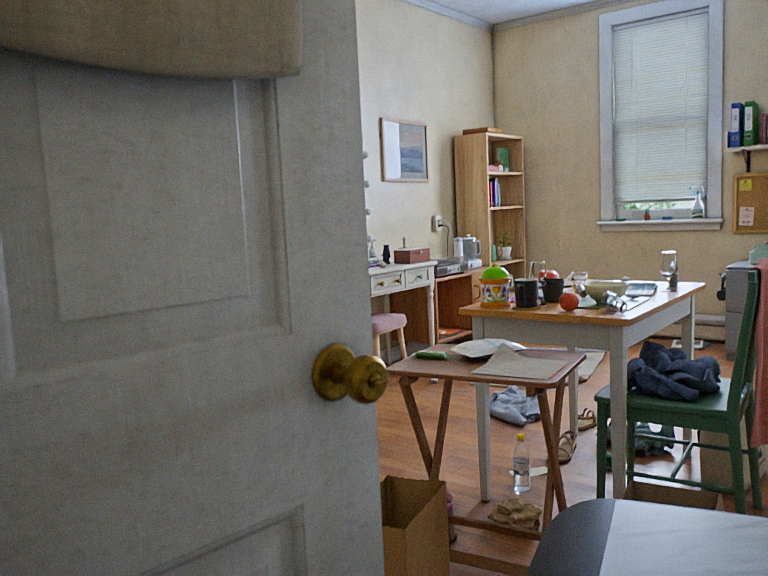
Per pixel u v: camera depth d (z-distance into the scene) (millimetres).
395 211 4913
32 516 551
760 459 2596
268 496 716
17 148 535
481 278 2428
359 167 784
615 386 2177
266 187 704
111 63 541
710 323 5060
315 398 755
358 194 785
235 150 669
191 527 654
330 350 760
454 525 2373
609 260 5518
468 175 5393
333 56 749
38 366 555
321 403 762
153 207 612
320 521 770
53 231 553
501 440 3199
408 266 4248
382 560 845
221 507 676
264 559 721
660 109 5160
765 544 864
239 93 672
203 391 656
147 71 569
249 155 685
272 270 714
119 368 597
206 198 649
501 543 2232
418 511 1902
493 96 5967
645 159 5272
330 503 779
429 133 5216
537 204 5845
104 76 575
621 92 5319
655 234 5270
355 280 789
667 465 2810
